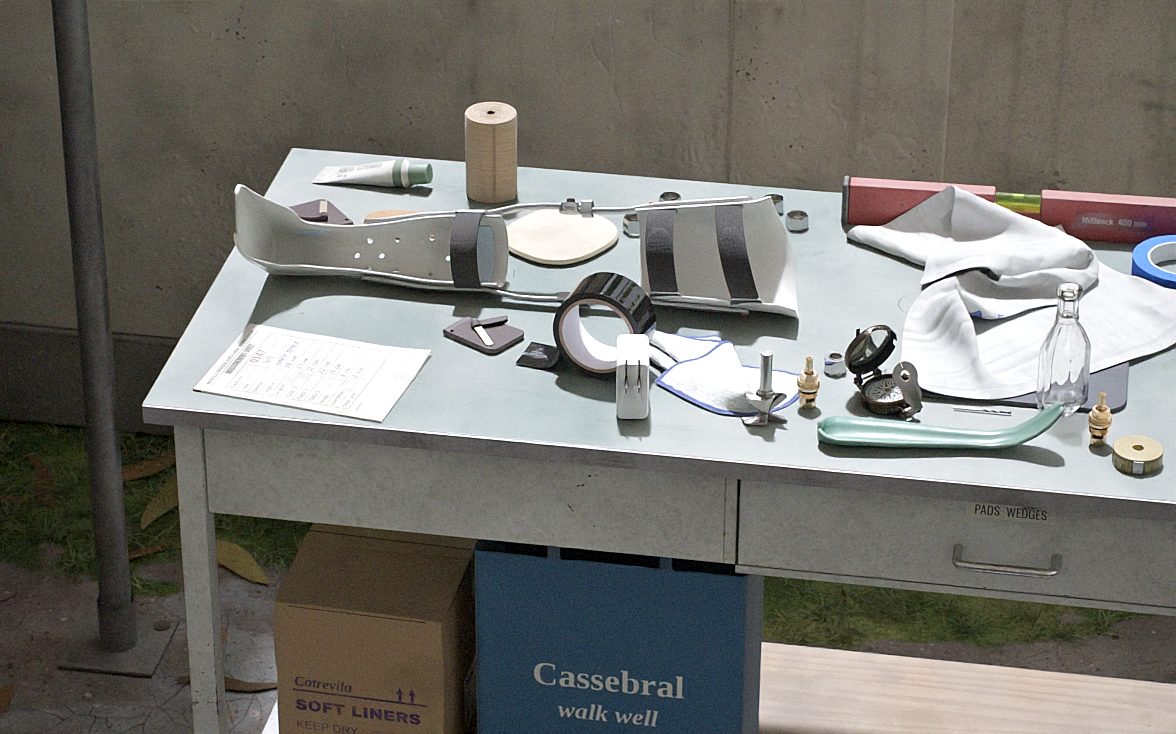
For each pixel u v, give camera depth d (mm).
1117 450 3232
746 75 4346
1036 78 4281
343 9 4405
